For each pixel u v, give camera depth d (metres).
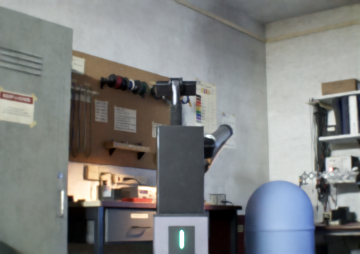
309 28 5.198
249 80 5.168
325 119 4.924
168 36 4.311
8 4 3.177
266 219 3.582
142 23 4.091
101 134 3.634
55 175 2.755
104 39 3.770
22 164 2.608
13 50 2.625
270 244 3.544
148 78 4.052
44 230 2.663
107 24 3.806
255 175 5.073
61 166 2.792
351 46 4.913
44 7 3.388
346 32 4.958
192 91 3.096
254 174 5.062
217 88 4.750
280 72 5.335
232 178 4.781
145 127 3.971
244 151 4.972
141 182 3.855
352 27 4.927
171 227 2.724
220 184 4.635
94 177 3.530
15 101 2.614
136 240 3.057
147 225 3.139
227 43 4.948
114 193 3.085
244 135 5.000
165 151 2.799
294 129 5.167
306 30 5.197
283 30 5.371
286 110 5.244
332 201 4.842
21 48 2.671
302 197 3.646
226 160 4.739
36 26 2.755
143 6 4.119
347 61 4.920
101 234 2.885
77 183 3.454
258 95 5.265
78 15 3.605
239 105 4.989
